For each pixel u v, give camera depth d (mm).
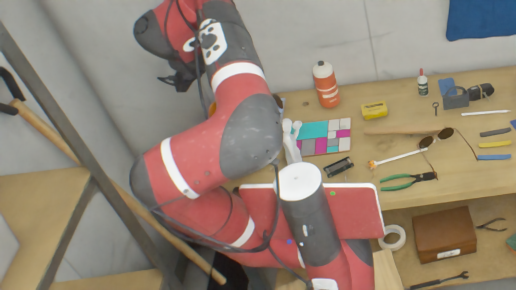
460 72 2162
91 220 1886
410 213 2482
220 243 923
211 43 995
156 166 851
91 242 1872
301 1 1881
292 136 1603
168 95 2052
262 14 1892
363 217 1088
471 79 2129
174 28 1131
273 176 1799
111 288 1498
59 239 1120
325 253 1086
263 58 2006
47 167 1698
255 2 1859
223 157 865
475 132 1918
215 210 1007
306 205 985
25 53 1660
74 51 1882
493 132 1908
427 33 2036
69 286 1507
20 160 1589
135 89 2014
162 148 867
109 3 1789
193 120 2143
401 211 2491
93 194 1914
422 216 2346
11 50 1039
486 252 2323
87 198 1222
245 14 1883
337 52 2034
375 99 2061
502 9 1964
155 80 2002
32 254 1093
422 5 1957
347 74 2105
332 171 1807
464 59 2137
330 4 1904
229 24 1036
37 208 1177
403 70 2130
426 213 2479
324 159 1847
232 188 1768
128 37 1876
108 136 2047
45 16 1771
